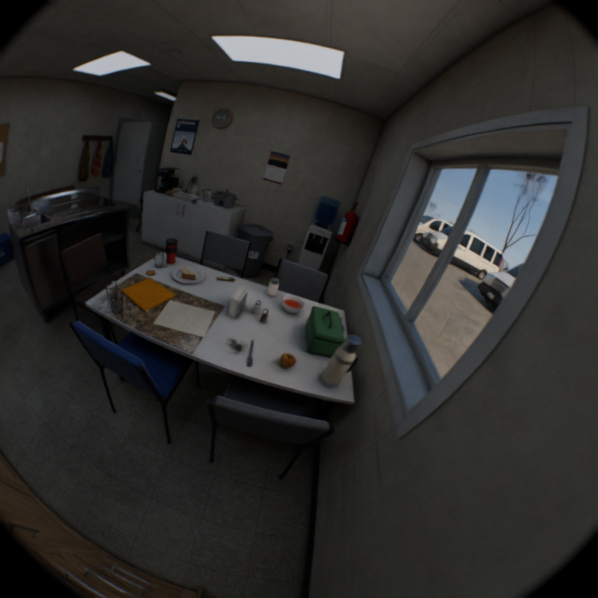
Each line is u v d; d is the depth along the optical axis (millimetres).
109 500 523
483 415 361
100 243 1319
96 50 728
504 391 334
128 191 3514
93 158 2600
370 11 558
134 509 564
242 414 673
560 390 198
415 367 875
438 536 244
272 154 2718
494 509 183
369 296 1412
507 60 316
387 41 802
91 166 2644
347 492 718
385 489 533
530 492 139
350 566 376
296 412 1082
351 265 2139
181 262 1519
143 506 608
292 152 2691
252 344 1072
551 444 162
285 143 2638
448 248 943
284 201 3018
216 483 920
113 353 646
